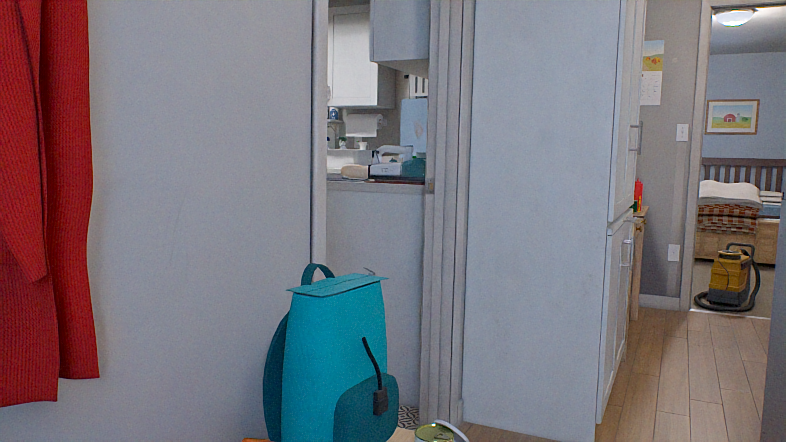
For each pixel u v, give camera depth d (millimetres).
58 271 745
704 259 6553
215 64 1050
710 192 6104
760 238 6083
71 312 751
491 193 2304
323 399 1048
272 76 1196
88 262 848
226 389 1132
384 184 2512
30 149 635
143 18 906
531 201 2245
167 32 949
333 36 4879
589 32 2111
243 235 1147
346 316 1081
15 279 679
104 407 888
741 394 2779
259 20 1149
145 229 935
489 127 2285
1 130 614
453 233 2237
